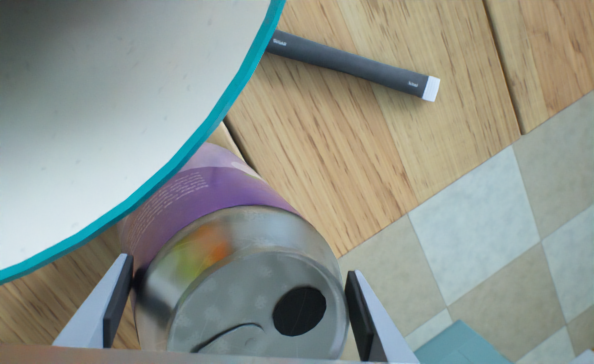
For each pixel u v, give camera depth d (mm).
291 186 284
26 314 255
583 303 1543
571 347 1579
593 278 1528
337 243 304
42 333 260
